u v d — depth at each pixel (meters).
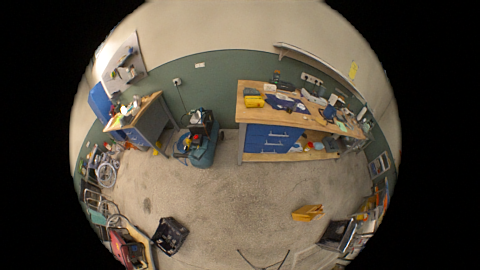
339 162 1.198
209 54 0.680
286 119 0.549
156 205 0.875
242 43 0.580
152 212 0.793
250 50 0.640
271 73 0.831
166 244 0.518
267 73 0.839
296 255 0.437
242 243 0.690
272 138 0.762
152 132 0.999
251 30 0.446
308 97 0.720
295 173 1.190
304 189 1.036
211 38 0.525
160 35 0.329
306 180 1.109
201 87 1.024
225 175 1.213
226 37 0.526
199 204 0.980
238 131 1.641
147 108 0.814
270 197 1.030
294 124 0.552
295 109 0.585
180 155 0.633
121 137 1.332
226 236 0.751
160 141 1.532
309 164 1.253
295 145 1.148
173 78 0.866
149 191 0.977
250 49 0.631
